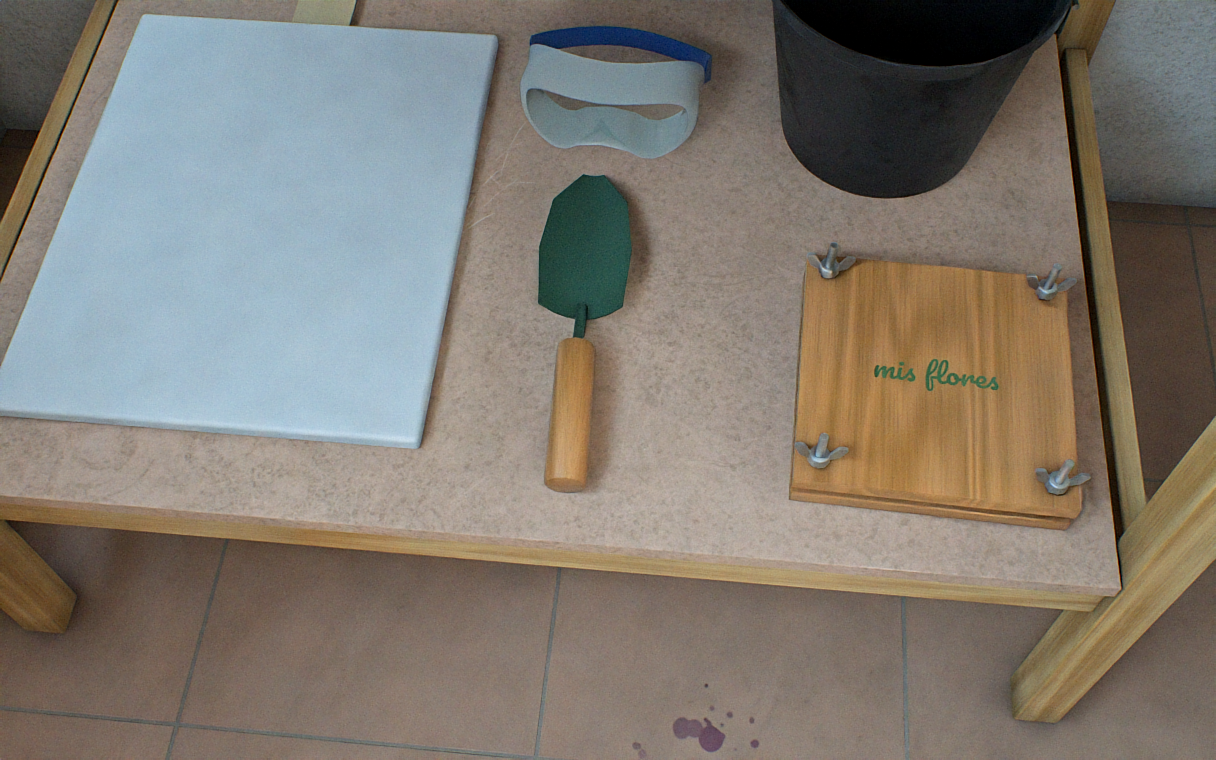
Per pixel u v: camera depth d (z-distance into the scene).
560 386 0.864
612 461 0.869
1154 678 1.072
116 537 1.151
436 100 1.024
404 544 0.890
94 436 0.884
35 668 1.089
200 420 0.874
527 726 1.058
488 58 1.047
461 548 0.886
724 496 0.854
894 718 1.057
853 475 0.821
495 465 0.869
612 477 0.863
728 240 0.965
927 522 0.842
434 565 1.133
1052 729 1.051
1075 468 0.821
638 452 0.872
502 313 0.933
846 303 0.890
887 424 0.840
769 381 0.900
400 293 0.926
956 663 1.081
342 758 1.046
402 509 0.852
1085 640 0.895
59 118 1.057
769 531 0.841
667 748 1.047
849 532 0.839
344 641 1.098
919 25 1.024
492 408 0.892
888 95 0.860
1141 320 1.258
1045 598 0.863
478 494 0.857
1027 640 1.090
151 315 0.919
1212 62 1.165
